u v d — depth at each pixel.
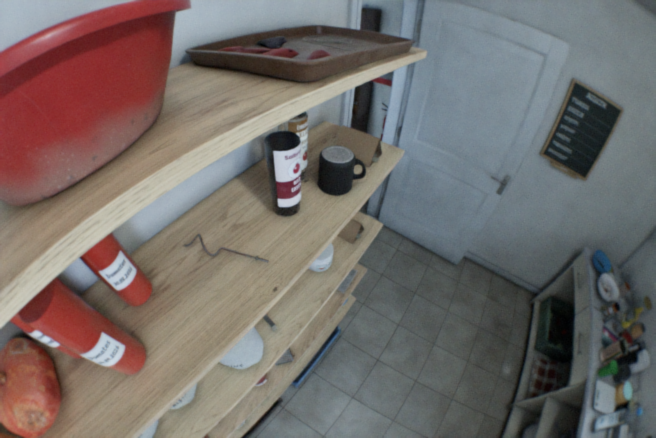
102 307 0.369
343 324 1.790
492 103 1.280
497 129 1.342
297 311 0.745
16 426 0.105
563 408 0.722
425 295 1.944
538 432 0.678
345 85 0.306
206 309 0.397
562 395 0.742
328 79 0.291
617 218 1.004
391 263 2.193
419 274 2.098
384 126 1.999
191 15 0.358
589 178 1.100
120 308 0.375
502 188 1.499
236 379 0.580
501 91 1.200
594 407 0.437
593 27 0.643
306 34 0.571
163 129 0.199
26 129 0.084
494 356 1.470
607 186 1.006
